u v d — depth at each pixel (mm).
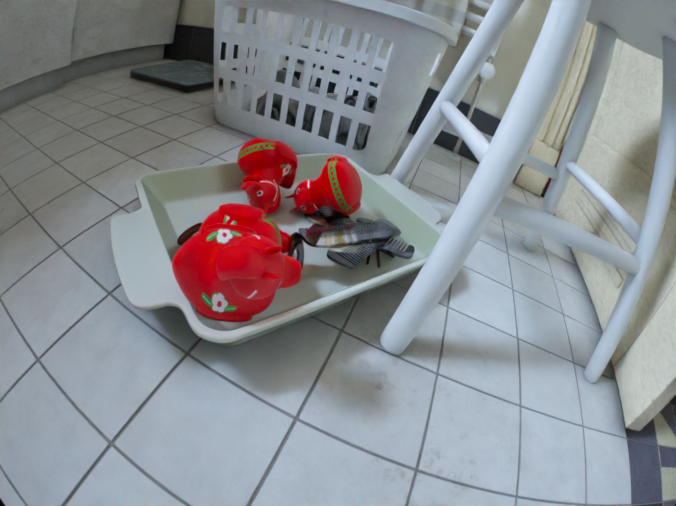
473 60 398
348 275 376
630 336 343
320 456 222
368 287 321
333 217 439
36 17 448
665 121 220
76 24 641
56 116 542
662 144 232
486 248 549
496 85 849
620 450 251
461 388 305
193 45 1094
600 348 331
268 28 769
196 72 919
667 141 223
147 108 667
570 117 787
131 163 466
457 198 687
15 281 230
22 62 483
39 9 442
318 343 310
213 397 236
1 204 294
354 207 415
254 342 290
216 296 232
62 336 220
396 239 463
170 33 1065
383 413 266
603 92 628
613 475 221
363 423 254
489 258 524
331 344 313
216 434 213
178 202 395
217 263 208
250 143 401
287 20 783
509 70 814
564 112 787
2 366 161
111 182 413
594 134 677
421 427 262
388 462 230
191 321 231
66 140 471
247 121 643
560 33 199
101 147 482
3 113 502
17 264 245
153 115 640
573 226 273
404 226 470
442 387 302
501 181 250
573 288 531
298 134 619
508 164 245
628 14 216
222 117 661
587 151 680
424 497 208
